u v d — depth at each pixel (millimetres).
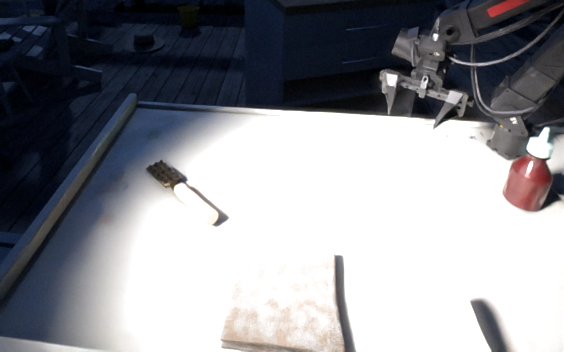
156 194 701
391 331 485
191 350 468
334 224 636
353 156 789
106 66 3236
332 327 466
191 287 540
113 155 801
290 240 609
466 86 2846
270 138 848
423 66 760
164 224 640
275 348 461
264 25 1906
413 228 625
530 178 631
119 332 488
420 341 474
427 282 542
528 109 715
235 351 466
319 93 1918
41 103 2704
